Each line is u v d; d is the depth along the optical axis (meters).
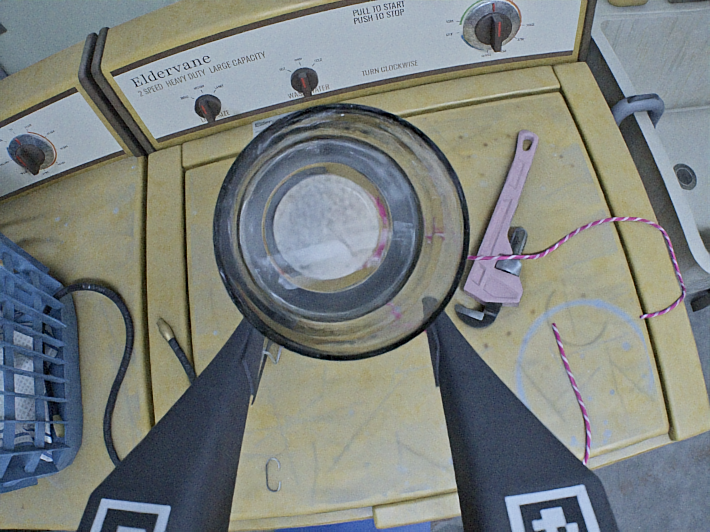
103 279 0.632
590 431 0.480
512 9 0.552
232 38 0.549
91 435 0.563
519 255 0.528
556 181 0.583
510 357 0.526
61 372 0.589
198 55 0.561
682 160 0.972
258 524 0.526
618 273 0.536
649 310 0.519
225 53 0.567
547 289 0.543
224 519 0.109
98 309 0.618
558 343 0.519
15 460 0.557
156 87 0.591
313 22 0.549
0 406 0.523
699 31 0.761
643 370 0.497
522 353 0.525
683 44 0.797
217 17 0.535
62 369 0.550
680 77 0.898
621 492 1.229
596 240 0.552
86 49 0.556
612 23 0.745
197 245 0.623
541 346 0.524
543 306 0.538
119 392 0.577
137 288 0.620
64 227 0.672
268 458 0.527
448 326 0.150
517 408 0.115
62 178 0.698
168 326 0.586
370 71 0.630
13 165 0.644
